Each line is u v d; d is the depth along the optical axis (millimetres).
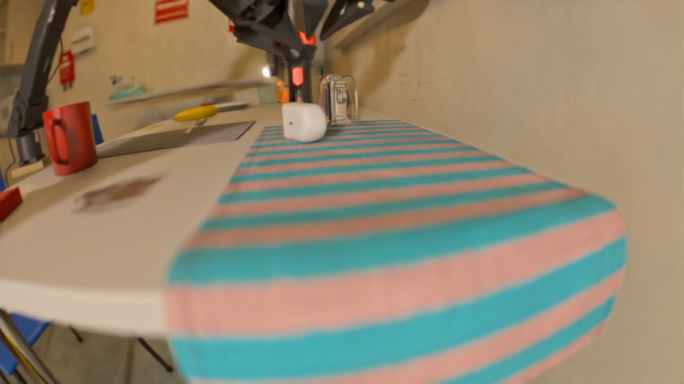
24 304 73
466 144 328
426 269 109
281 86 1232
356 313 99
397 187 195
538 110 256
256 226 138
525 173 219
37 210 155
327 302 99
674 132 112
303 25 1913
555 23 204
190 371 86
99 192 196
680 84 98
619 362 145
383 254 112
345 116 496
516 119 292
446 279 107
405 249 115
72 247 112
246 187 201
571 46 194
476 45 340
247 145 355
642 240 145
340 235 125
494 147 340
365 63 904
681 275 104
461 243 118
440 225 131
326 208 164
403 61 596
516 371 121
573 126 213
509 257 115
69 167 261
